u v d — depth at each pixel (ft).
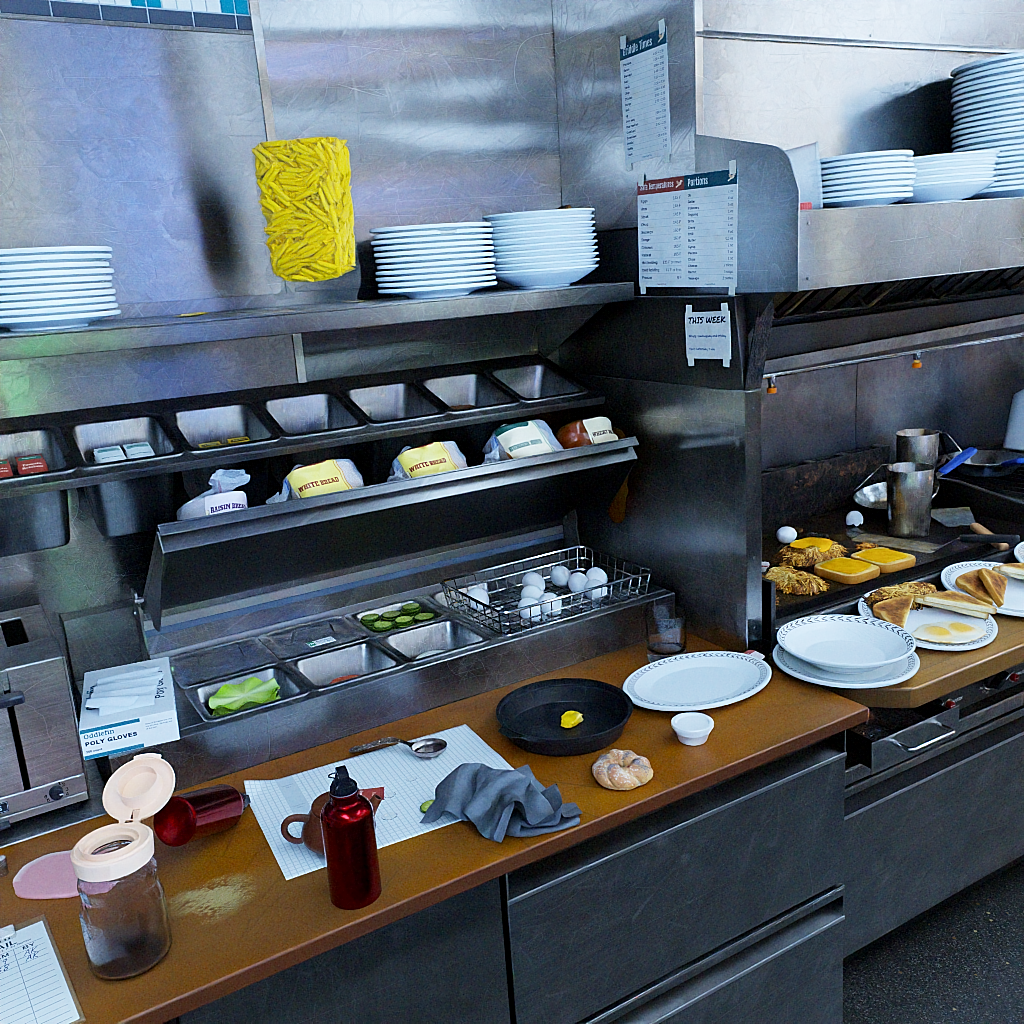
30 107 5.326
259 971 3.768
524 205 6.975
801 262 5.378
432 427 6.011
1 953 3.908
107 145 5.545
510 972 4.595
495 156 6.789
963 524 8.138
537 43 6.802
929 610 6.551
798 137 6.283
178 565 5.376
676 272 6.203
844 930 6.869
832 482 8.781
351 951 4.088
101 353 5.718
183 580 5.619
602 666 6.209
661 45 5.959
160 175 5.712
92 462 5.628
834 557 7.531
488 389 6.659
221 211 5.920
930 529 8.153
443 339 6.834
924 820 7.139
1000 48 7.095
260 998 3.904
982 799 7.480
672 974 5.165
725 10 5.801
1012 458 9.476
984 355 10.019
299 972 3.976
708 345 5.943
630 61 6.221
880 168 5.727
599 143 6.640
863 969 7.554
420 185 6.543
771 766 5.392
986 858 7.660
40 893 4.261
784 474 8.461
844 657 5.907
